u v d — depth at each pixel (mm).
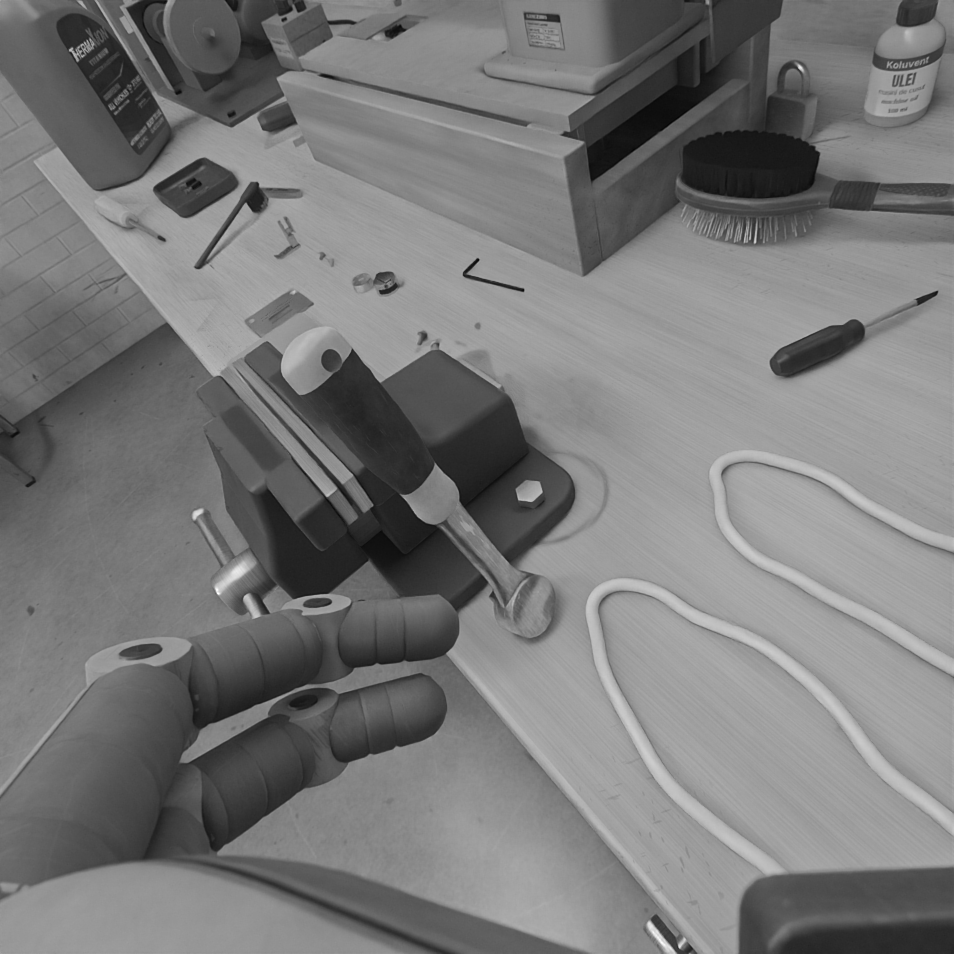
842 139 552
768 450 384
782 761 284
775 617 323
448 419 371
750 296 468
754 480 374
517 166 509
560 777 307
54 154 1259
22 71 890
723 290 480
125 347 2509
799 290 457
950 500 334
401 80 618
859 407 384
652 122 647
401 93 666
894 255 452
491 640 360
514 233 577
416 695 132
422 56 641
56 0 894
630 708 312
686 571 352
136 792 74
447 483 296
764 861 259
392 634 132
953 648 292
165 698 95
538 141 485
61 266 2245
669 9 479
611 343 479
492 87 543
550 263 564
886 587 317
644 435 418
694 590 344
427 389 394
